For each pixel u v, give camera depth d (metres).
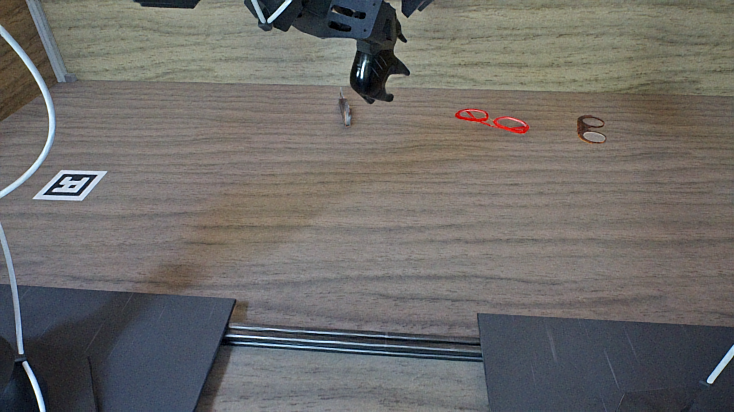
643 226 0.717
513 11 1.013
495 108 1.039
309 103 1.068
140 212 0.757
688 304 0.595
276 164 0.866
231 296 0.614
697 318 0.577
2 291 0.589
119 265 0.662
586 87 1.097
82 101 1.091
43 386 0.463
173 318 0.554
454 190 0.796
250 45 1.105
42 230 0.724
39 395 0.410
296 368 0.529
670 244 0.684
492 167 0.851
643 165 0.851
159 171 0.852
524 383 0.482
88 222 0.738
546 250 0.677
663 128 0.960
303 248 0.686
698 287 0.618
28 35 1.080
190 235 0.711
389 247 0.686
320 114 1.024
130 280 0.639
